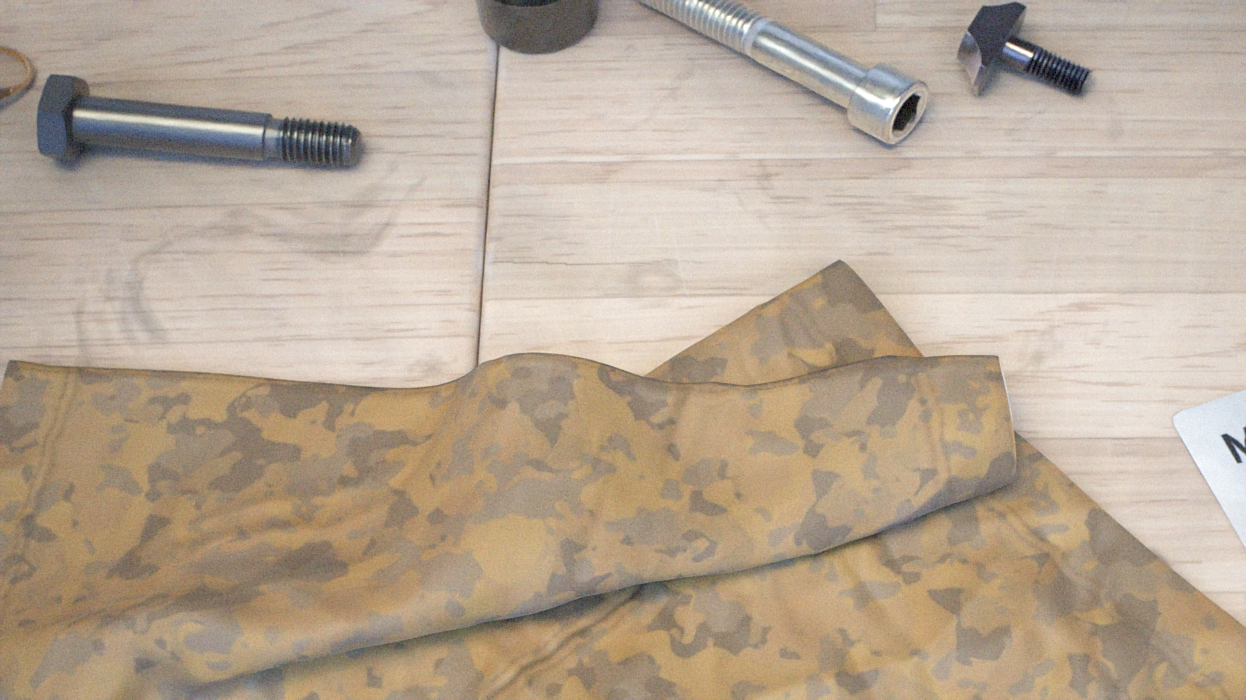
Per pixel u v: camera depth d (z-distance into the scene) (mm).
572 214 628
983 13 634
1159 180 628
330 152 627
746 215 627
